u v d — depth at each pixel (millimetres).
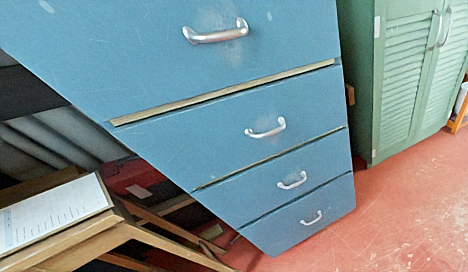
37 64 253
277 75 432
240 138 461
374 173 1288
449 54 995
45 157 592
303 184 689
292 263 953
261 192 602
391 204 1153
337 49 459
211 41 310
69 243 411
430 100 1162
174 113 365
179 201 724
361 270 939
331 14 407
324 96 518
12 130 536
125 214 517
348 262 960
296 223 817
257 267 941
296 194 701
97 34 264
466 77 1490
